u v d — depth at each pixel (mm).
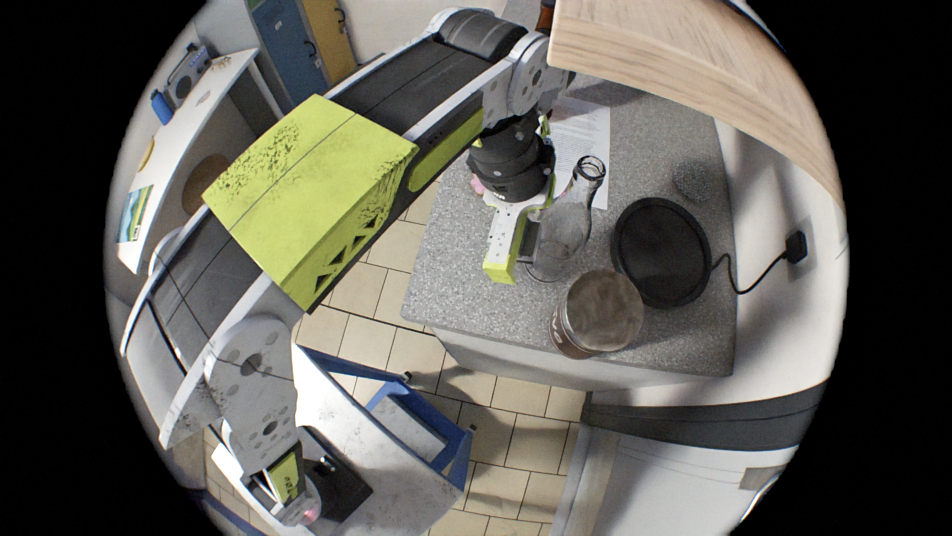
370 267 1475
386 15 1478
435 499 414
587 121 613
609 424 937
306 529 382
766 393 342
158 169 810
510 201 326
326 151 134
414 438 949
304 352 492
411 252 1497
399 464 432
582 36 79
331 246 123
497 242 316
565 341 413
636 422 763
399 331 1382
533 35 174
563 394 1288
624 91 649
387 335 1376
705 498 422
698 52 72
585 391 1284
